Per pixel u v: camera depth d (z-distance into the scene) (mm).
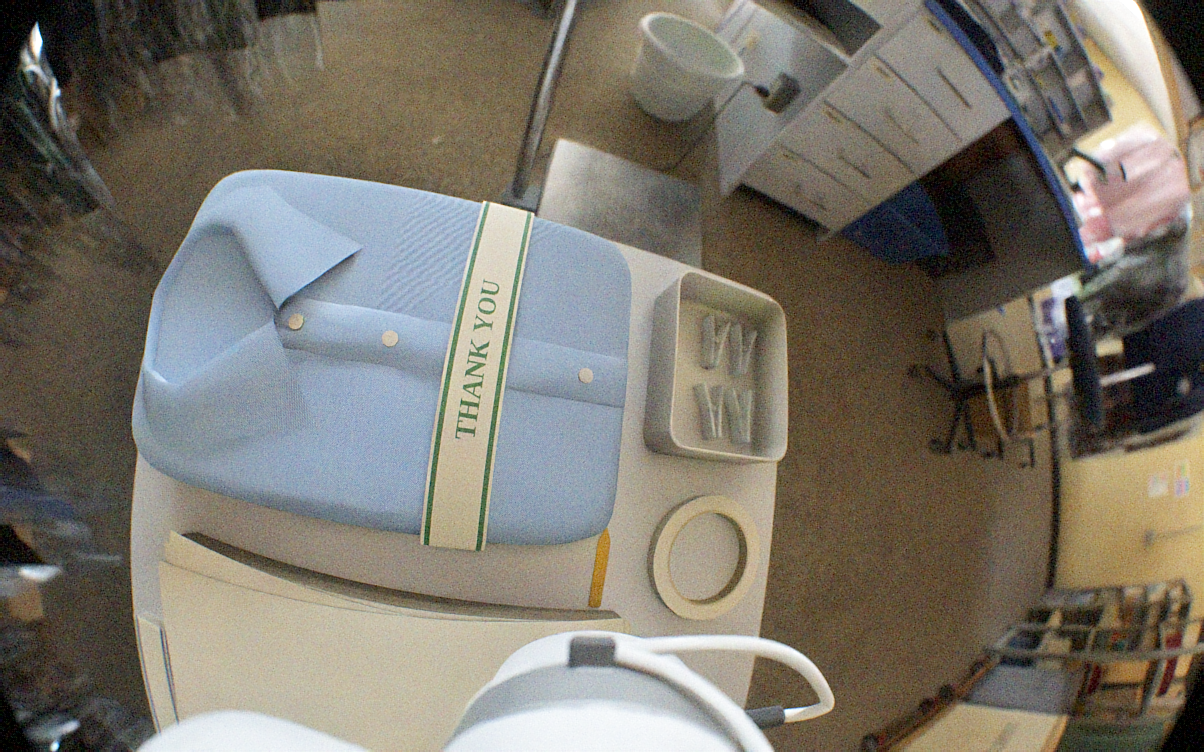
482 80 962
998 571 1414
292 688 162
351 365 209
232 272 184
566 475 245
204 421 162
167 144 598
